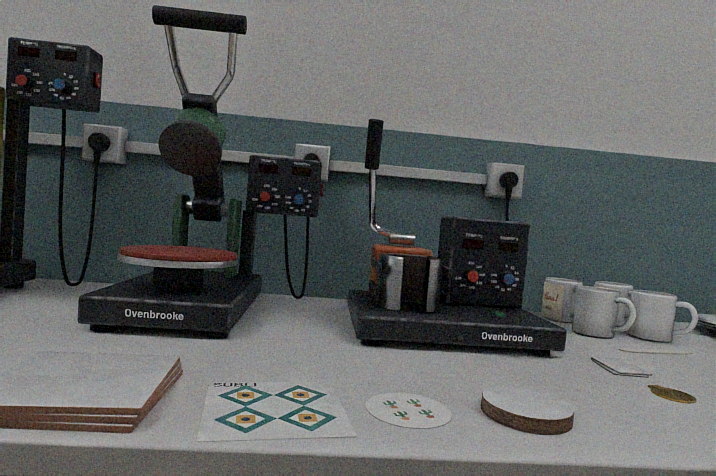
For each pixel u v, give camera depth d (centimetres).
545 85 117.3
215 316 69.9
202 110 82.5
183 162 81.9
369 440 42.5
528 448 43.6
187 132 78.2
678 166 121.2
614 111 119.1
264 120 112.0
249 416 45.2
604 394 60.5
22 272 95.3
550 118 117.8
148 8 108.6
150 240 111.2
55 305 83.9
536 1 116.1
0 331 65.9
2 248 94.5
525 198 118.3
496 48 115.8
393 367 64.4
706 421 54.0
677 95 120.3
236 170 112.1
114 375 47.5
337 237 114.8
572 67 117.6
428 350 74.5
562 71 117.5
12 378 44.6
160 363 52.1
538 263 119.4
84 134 104.8
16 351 58.3
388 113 114.4
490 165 114.3
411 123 115.0
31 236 108.9
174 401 47.4
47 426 39.5
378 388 55.9
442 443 43.1
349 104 113.5
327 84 112.9
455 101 115.6
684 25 119.5
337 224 114.7
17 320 72.2
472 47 115.3
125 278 111.1
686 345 94.3
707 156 121.8
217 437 40.6
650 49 119.1
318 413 47.2
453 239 88.7
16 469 37.6
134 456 38.3
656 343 93.8
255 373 57.5
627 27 118.3
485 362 70.5
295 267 114.3
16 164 94.1
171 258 70.7
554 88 117.5
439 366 66.6
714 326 104.1
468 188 116.9
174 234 93.6
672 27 119.3
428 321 73.7
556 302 107.6
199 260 72.5
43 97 91.9
